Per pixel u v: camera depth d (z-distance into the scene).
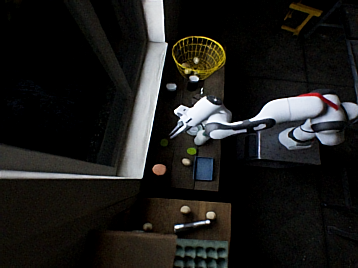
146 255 0.365
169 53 1.314
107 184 0.444
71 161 0.463
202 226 0.884
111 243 0.368
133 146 0.880
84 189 0.330
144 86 0.987
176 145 1.102
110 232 0.378
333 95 0.715
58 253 0.313
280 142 1.316
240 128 0.720
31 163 0.335
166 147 1.095
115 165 0.812
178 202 0.937
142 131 0.907
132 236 0.374
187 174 1.052
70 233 0.351
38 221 0.223
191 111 0.816
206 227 0.908
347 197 1.570
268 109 0.707
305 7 2.189
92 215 0.443
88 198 0.351
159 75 1.013
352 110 0.729
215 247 0.862
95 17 0.480
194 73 1.217
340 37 2.486
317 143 1.332
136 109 0.942
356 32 1.896
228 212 0.937
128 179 0.643
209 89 1.240
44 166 0.369
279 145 1.309
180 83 1.240
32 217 0.212
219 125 0.731
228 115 0.796
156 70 1.024
